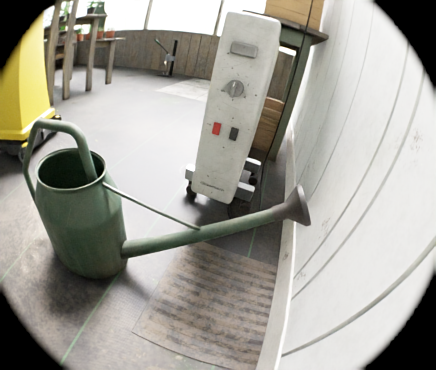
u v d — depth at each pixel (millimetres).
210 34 2370
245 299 504
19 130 652
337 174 416
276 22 367
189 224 405
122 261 491
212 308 470
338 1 555
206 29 2423
